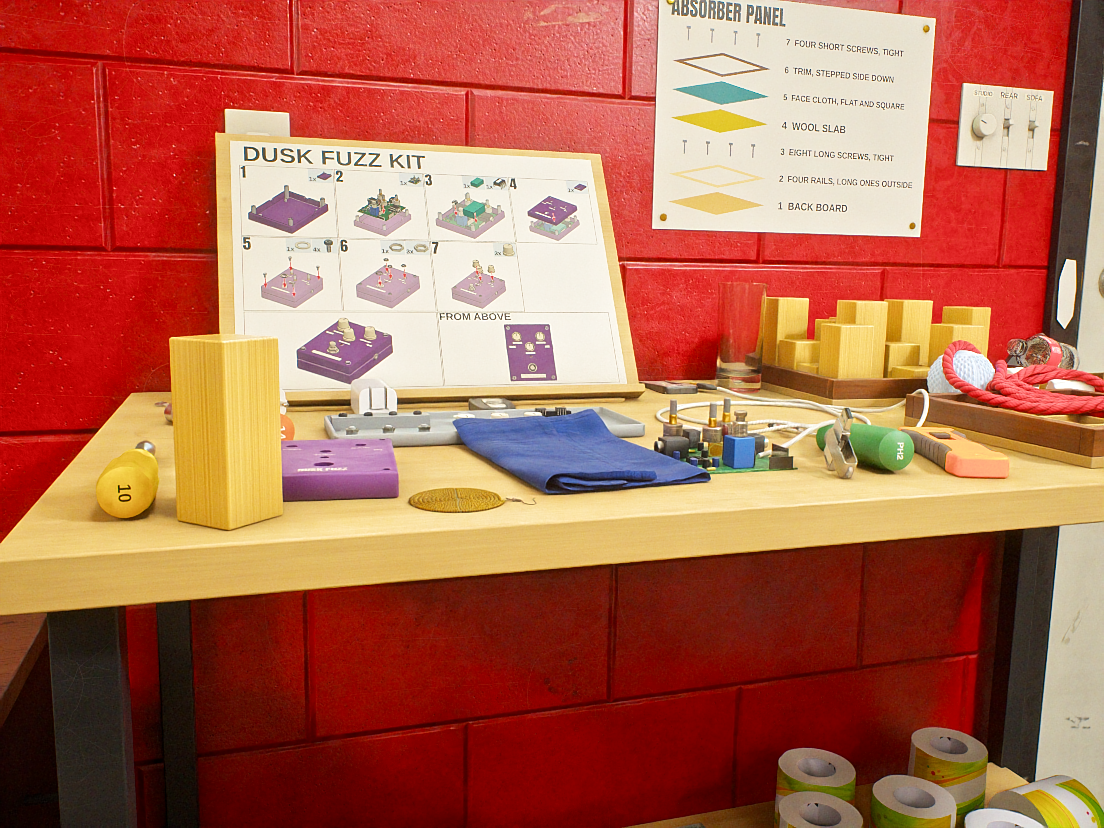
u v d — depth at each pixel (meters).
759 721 1.408
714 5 1.222
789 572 1.386
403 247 1.054
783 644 1.402
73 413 1.062
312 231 1.029
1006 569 1.469
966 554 1.483
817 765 1.323
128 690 0.550
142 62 1.032
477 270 1.070
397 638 1.217
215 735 1.163
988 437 0.827
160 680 1.077
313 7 1.077
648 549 0.578
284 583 0.513
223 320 0.968
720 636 1.366
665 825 1.323
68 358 1.052
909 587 1.458
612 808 1.352
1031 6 1.373
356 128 1.111
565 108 1.184
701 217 1.260
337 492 0.594
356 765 1.225
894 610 1.455
